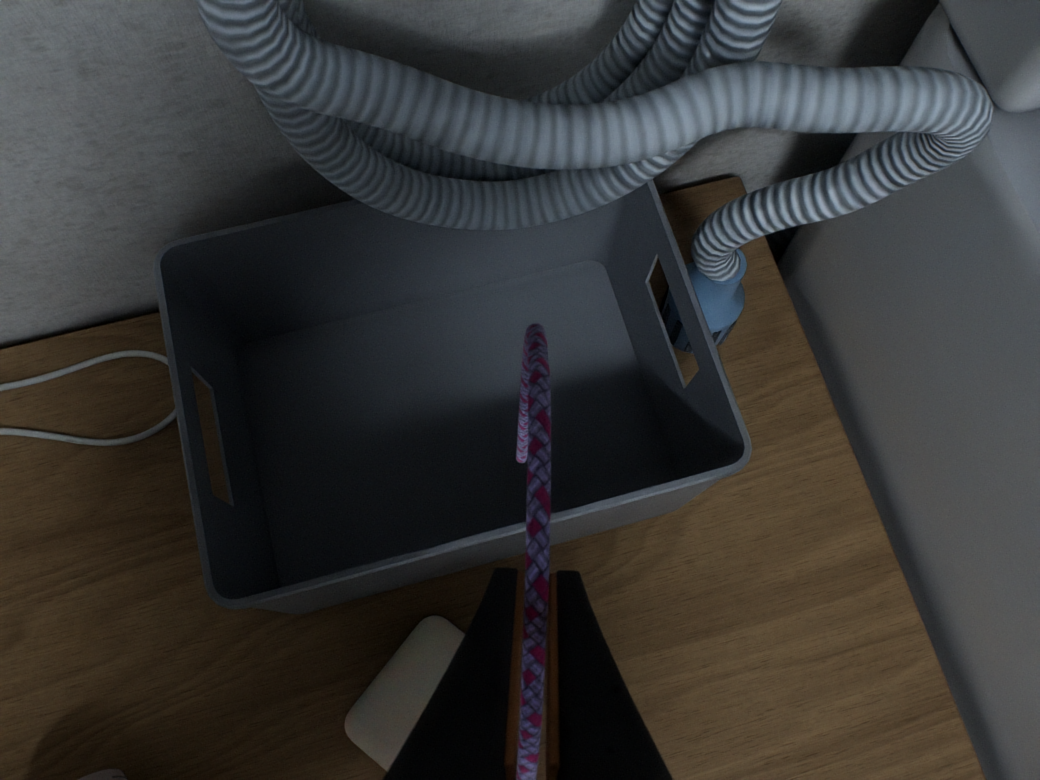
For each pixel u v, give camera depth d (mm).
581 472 541
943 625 524
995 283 403
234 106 431
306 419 547
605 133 303
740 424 430
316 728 492
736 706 502
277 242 474
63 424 544
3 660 499
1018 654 457
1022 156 390
